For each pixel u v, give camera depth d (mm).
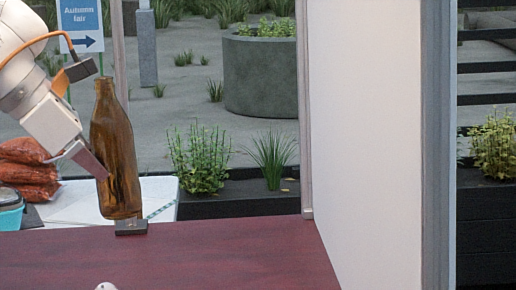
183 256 1758
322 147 1731
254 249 1779
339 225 1562
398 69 1032
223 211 3508
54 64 9039
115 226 1942
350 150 1401
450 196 844
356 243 1391
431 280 861
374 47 1166
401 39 1008
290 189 3760
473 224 3557
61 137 1331
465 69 3862
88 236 1889
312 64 1817
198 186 3664
